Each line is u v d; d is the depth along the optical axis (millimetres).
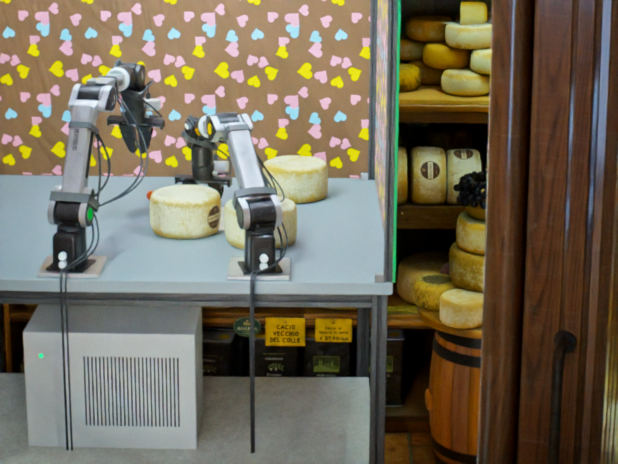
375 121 4005
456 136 4345
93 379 3565
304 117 4018
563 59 1427
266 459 3554
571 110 1436
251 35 3976
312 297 3148
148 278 3139
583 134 1432
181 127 4014
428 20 4278
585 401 1479
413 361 4662
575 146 1437
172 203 3416
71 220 3149
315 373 4271
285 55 3987
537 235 1463
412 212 4143
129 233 3479
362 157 4041
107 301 3138
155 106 3625
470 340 3844
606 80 1422
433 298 3907
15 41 3961
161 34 3969
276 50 3984
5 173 4023
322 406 3891
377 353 3181
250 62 3988
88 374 3562
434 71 4287
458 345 3865
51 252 3313
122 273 3170
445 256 4404
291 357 4254
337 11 3971
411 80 4185
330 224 3586
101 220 3587
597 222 1446
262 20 3969
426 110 4090
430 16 4365
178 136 4018
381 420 3200
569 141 1441
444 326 3819
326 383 4054
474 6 4178
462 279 3867
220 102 4005
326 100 4011
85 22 3958
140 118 3566
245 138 3290
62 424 3583
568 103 1432
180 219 3415
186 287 3126
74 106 3225
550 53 1430
